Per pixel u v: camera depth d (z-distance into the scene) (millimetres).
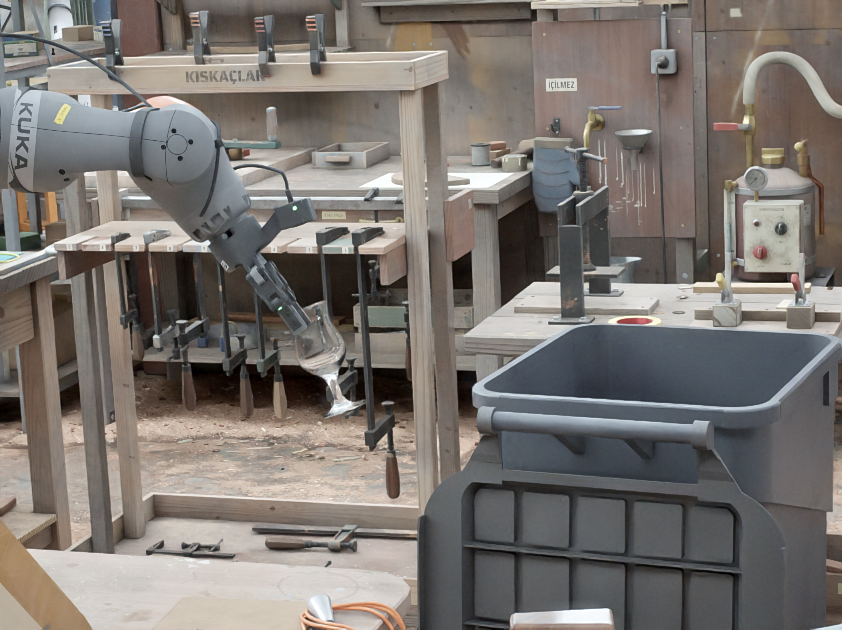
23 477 6308
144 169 2675
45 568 3049
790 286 4566
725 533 3314
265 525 5068
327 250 4407
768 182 6149
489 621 3515
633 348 3990
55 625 527
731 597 3323
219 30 7187
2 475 6341
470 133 6981
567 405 3441
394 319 6635
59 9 9702
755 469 3365
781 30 6588
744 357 3901
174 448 6558
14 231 6655
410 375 4852
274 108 6725
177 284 7319
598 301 4506
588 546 3415
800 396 3491
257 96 7195
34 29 10682
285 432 6661
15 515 5243
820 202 6282
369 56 4663
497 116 6939
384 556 4842
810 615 3743
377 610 2806
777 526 3260
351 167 6788
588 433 3333
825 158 6630
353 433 6613
